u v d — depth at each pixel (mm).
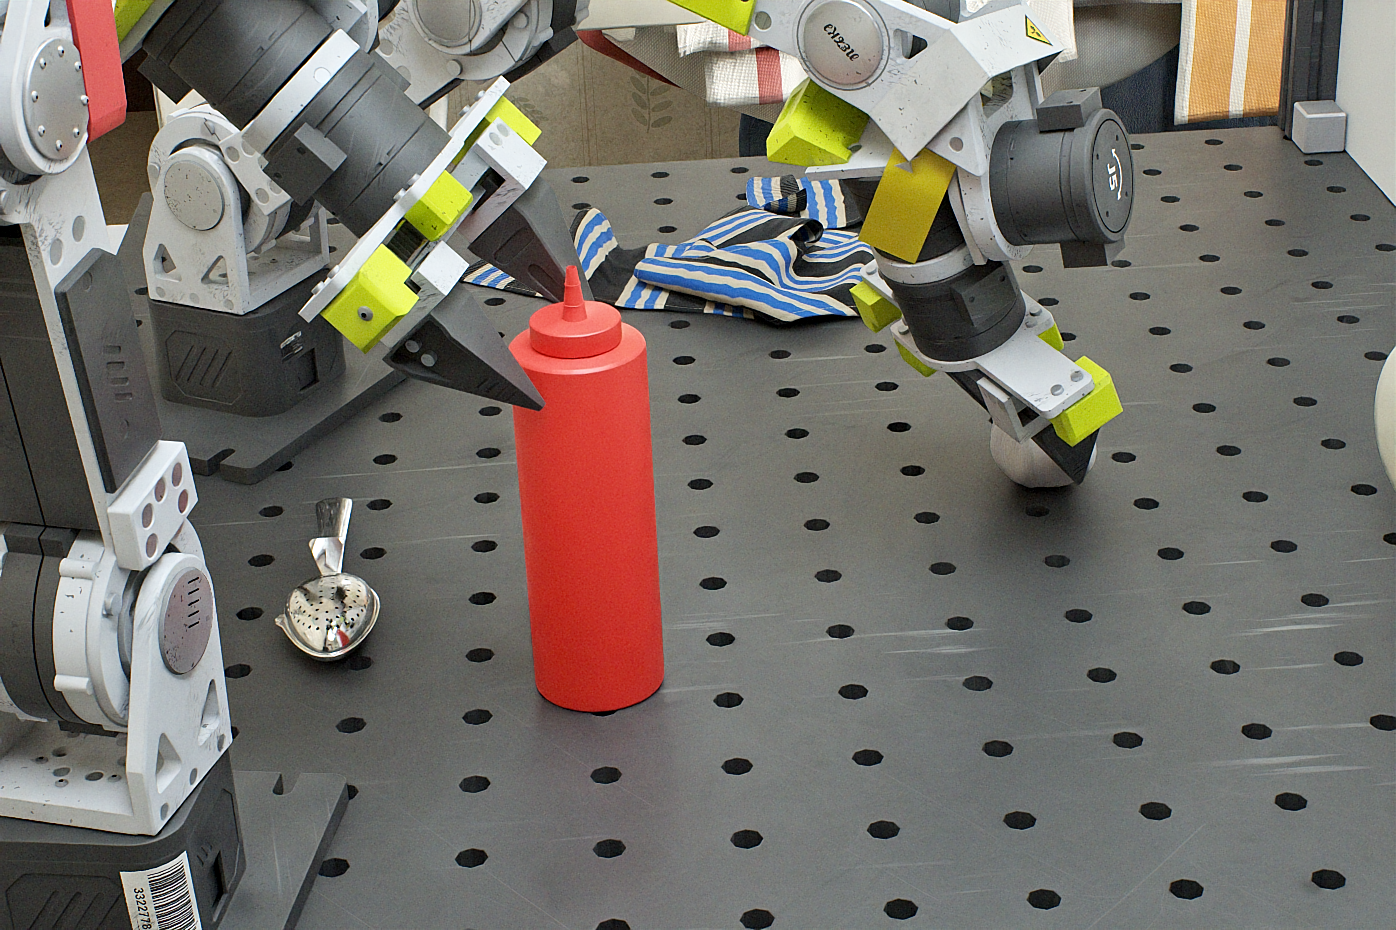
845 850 923
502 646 1068
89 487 799
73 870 838
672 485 1201
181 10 901
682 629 1075
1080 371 1068
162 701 828
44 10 717
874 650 1053
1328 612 1066
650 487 990
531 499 981
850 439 1239
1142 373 1296
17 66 707
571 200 1568
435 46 1116
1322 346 1317
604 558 983
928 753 979
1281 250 1442
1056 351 1087
